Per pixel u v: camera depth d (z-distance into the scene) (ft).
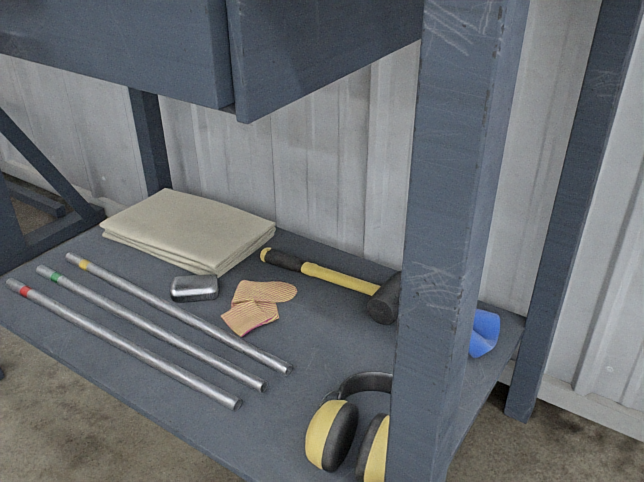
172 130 4.675
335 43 1.629
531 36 2.850
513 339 3.210
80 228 5.437
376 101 3.432
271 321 3.331
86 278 3.691
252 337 3.234
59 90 5.286
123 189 5.455
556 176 3.105
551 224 2.904
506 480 3.285
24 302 3.495
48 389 3.862
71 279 3.683
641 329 3.235
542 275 3.064
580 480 3.282
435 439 1.557
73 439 3.529
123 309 3.342
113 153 5.277
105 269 3.771
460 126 1.103
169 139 4.748
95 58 1.548
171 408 2.821
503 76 1.066
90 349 3.160
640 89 2.695
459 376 1.535
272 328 3.295
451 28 1.027
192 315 3.297
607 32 2.382
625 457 3.405
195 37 1.316
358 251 4.154
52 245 5.239
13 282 3.558
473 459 3.401
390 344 3.183
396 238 3.907
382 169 3.693
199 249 3.744
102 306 3.406
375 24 1.779
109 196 5.645
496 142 1.158
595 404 3.548
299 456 2.593
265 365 3.056
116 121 5.019
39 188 6.199
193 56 1.347
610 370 3.443
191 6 1.281
